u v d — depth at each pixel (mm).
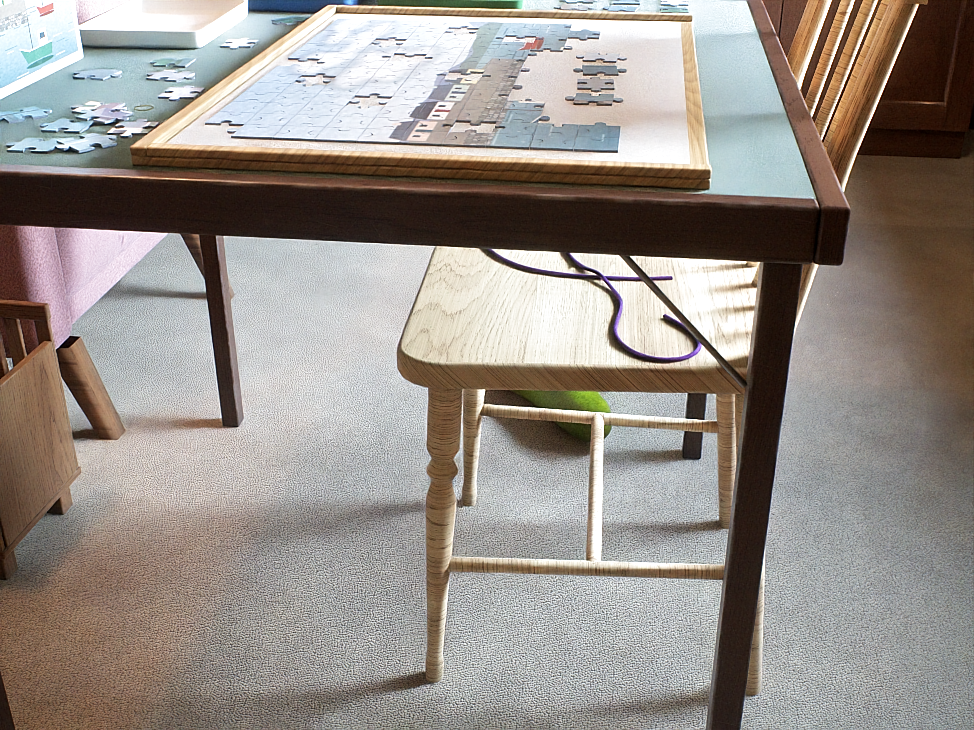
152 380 2120
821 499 1772
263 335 2286
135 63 1247
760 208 840
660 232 859
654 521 1722
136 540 1682
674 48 1270
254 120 1007
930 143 3290
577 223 864
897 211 2913
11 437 1552
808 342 2254
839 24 1304
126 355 2210
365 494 1787
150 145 923
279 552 1656
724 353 1223
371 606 1549
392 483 1814
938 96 3205
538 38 1308
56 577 1606
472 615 1532
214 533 1697
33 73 1169
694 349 1232
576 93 1088
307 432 1954
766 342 915
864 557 1643
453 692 1405
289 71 1169
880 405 2032
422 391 2081
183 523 1720
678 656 1461
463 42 1289
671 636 1494
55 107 1087
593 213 859
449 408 1249
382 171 900
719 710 1095
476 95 1082
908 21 1029
